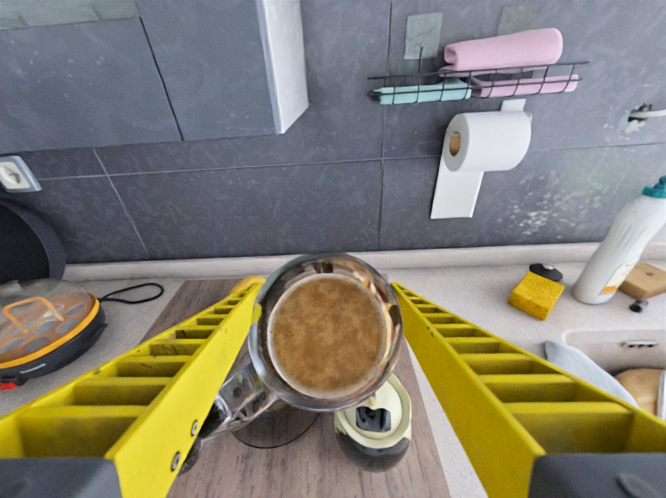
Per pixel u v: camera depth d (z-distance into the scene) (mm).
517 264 642
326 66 446
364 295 155
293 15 316
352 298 155
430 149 517
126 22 168
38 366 433
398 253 634
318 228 620
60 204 599
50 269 592
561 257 627
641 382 466
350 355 137
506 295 557
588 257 626
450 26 414
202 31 170
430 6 402
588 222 597
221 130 203
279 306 155
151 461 55
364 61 441
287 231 626
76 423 56
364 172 544
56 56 179
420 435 349
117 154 535
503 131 403
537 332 475
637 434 56
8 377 427
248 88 187
